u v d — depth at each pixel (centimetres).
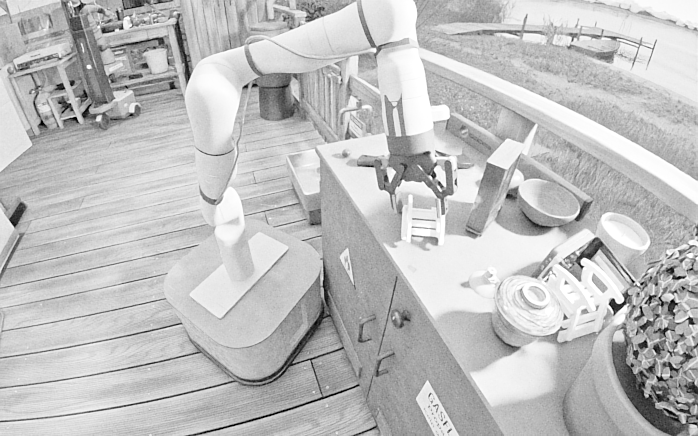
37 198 196.3
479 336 38.7
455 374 39.2
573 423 26.1
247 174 208.3
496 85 73.9
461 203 61.5
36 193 201.6
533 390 31.9
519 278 37.2
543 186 58.1
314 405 94.4
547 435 27.4
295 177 164.0
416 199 63.2
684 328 14.6
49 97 279.2
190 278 102.7
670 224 213.2
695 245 18.8
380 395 75.4
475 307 42.4
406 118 44.0
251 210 177.5
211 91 47.1
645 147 317.0
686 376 13.6
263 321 89.2
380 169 53.3
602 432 21.6
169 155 235.5
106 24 284.4
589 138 51.3
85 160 238.4
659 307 17.6
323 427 88.6
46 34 636.4
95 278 138.9
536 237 52.5
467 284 45.7
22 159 249.6
